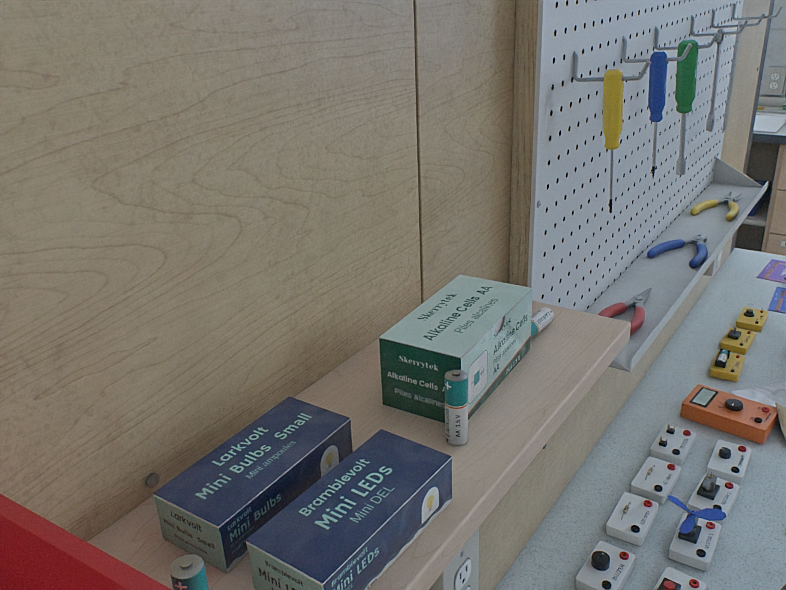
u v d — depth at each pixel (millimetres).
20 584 321
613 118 754
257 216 469
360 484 394
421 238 644
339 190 533
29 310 354
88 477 402
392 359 501
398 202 600
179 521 388
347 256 557
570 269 886
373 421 503
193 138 414
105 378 398
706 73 1247
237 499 387
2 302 342
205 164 425
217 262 448
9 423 357
